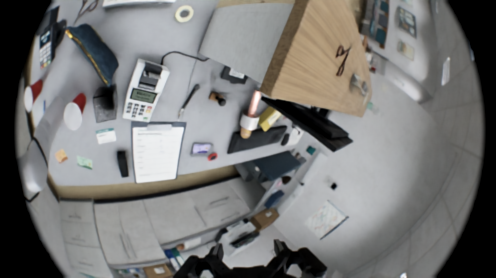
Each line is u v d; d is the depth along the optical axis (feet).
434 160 1.885
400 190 3.098
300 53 0.718
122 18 0.701
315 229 5.758
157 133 1.686
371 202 4.018
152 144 1.707
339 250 4.648
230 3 3.224
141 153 1.646
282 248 0.466
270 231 7.134
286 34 0.665
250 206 6.581
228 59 1.110
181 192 6.025
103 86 0.938
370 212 3.969
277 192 6.249
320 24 0.674
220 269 0.318
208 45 1.336
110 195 3.677
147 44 1.072
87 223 1.927
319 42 0.760
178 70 1.469
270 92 0.770
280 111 1.723
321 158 5.564
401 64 6.413
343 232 4.717
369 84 2.640
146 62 1.074
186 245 4.303
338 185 5.086
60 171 0.593
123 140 1.393
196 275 0.323
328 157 5.519
